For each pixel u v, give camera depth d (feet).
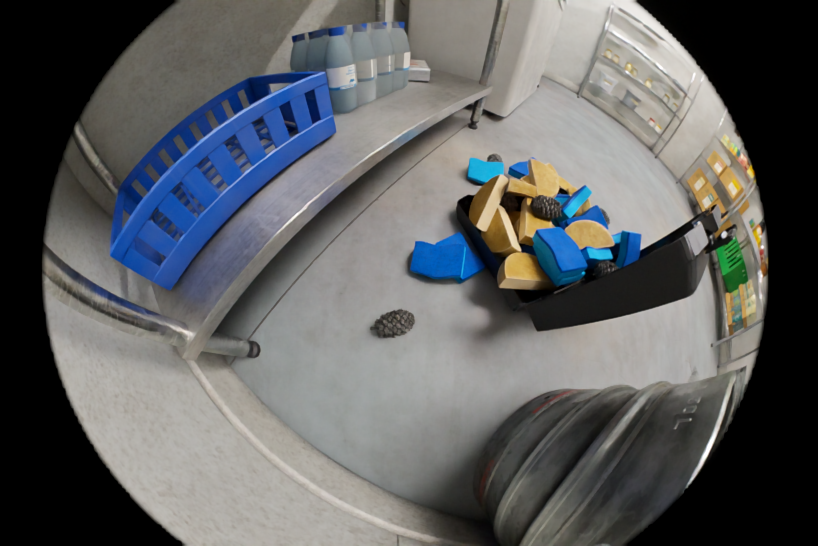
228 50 0.748
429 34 1.704
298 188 0.974
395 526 0.534
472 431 1.091
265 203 0.936
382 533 0.485
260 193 0.965
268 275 1.473
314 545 0.252
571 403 0.820
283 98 0.696
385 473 0.957
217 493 0.250
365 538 0.409
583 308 0.685
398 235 1.640
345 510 0.566
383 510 0.652
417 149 2.093
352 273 1.504
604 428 0.445
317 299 1.418
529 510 0.369
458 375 1.248
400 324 1.231
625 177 2.417
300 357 1.253
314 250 1.568
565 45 3.314
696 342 1.159
